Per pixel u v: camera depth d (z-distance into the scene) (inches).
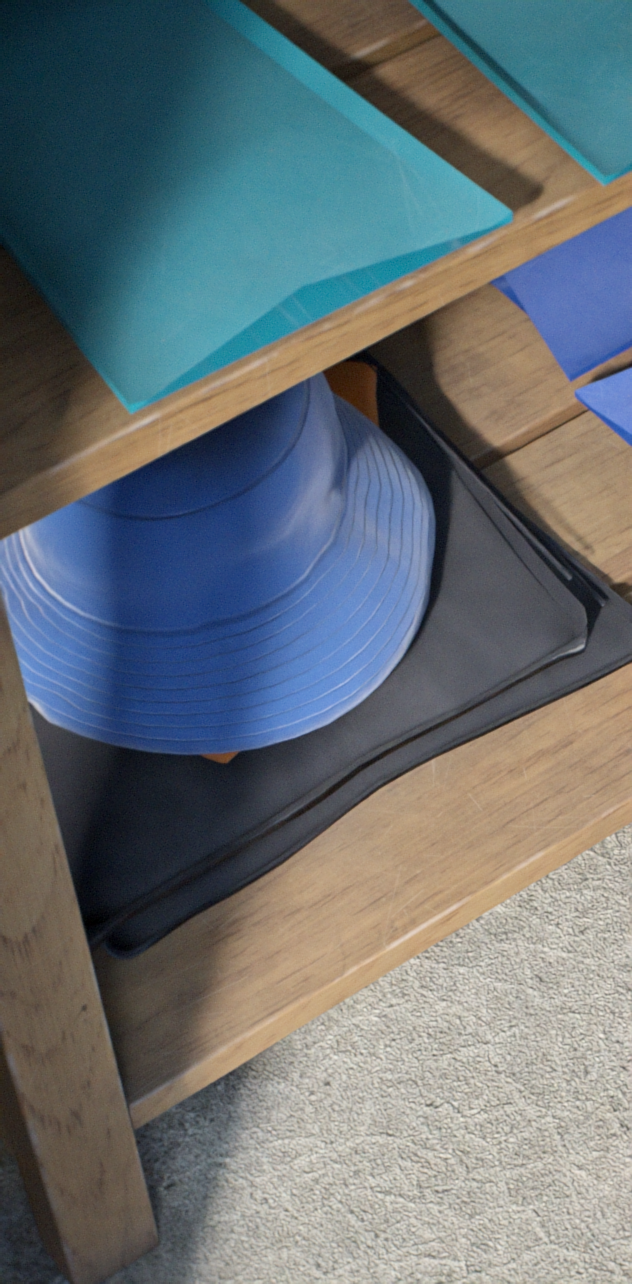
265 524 51.69
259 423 51.76
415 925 53.41
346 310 40.92
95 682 52.71
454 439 59.79
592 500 58.95
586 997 58.22
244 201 41.19
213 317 39.69
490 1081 57.15
